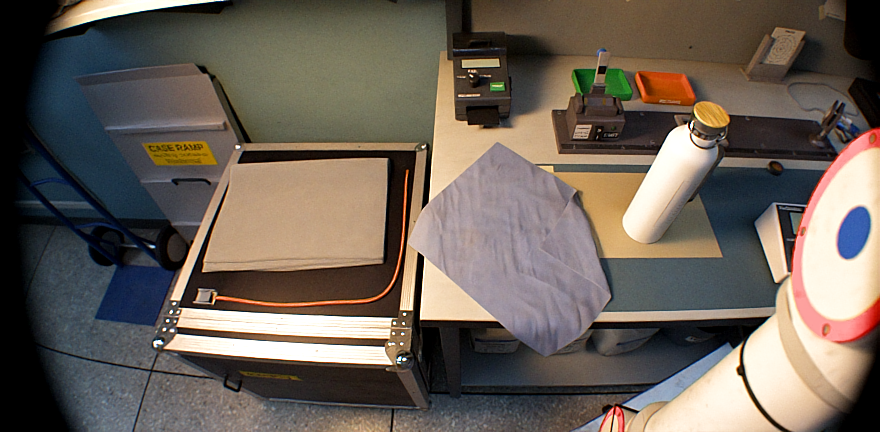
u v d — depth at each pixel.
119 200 1.616
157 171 1.329
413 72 1.083
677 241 0.666
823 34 0.867
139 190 1.552
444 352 0.885
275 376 0.947
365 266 0.923
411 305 0.863
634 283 0.625
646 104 0.876
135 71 1.022
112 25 0.942
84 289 1.595
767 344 0.250
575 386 1.363
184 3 0.599
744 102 0.883
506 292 0.621
